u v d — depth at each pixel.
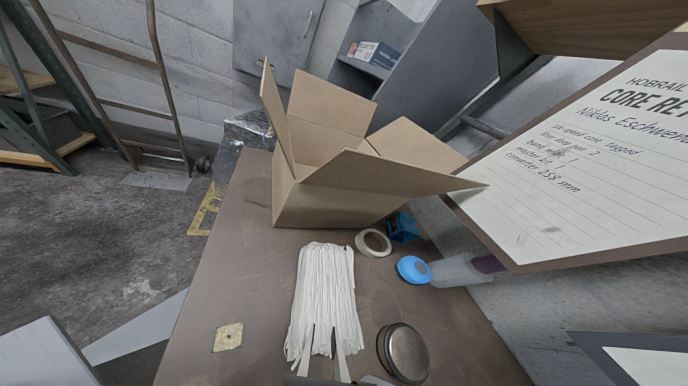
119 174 1.205
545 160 0.225
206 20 0.838
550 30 0.333
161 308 0.797
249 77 1.064
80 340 0.661
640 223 0.163
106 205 1.033
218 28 0.866
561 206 0.207
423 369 0.274
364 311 0.341
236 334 0.247
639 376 0.152
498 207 0.259
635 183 0.169
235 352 0.235
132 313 0.760
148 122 1.217
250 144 0.909
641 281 0.294
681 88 0.158
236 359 0.230
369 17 0.880
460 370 0.328
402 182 0.256
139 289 0.823
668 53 0.167
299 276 0.307
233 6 0.759
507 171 0.258
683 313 0.262
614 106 0.187
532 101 0.459
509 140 0.263
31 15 0.758
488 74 0.526
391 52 0.678
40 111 1.027
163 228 1.058
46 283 0.731
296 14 0.790
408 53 0.452
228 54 0.957
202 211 1.236
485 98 0.516
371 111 0.560
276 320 0.278
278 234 0.396
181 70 0.991
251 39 0.842
